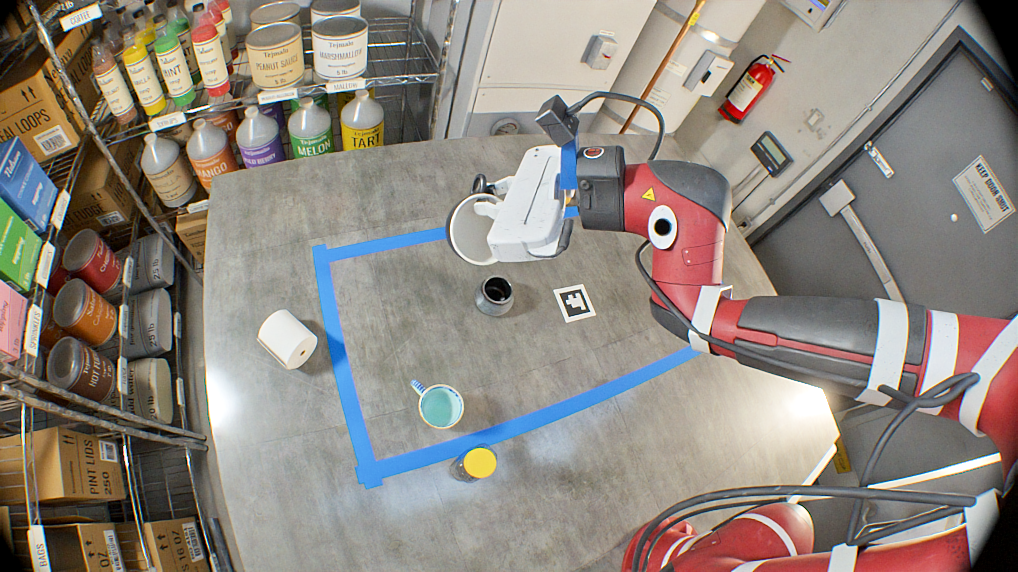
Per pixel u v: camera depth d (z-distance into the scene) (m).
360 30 0.874
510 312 0.795
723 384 0.836
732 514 0.667
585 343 0.801
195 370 1.308
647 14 0.976
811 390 0.906
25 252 0.426
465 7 0.972
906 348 0.174
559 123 0.357
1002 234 0.640
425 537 0.543
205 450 1.157
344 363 0.658
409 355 0.698
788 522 0.321
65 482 0.399
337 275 0.740
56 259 0.667
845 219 1.420
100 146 0.671
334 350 0.665
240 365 0.599
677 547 0.525
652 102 1.459
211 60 0.724
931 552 0.079
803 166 1.551
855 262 1.444
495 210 0.465
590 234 0.961
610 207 0.400
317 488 0.538
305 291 0.705
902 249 1.171
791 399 0.868
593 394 0.747
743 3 0.980
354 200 0.839
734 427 0.782
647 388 0.782
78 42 0.543
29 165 0.430
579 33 0.987
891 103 0.985
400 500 0.565
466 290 0.796
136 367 0.989
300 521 0.502
